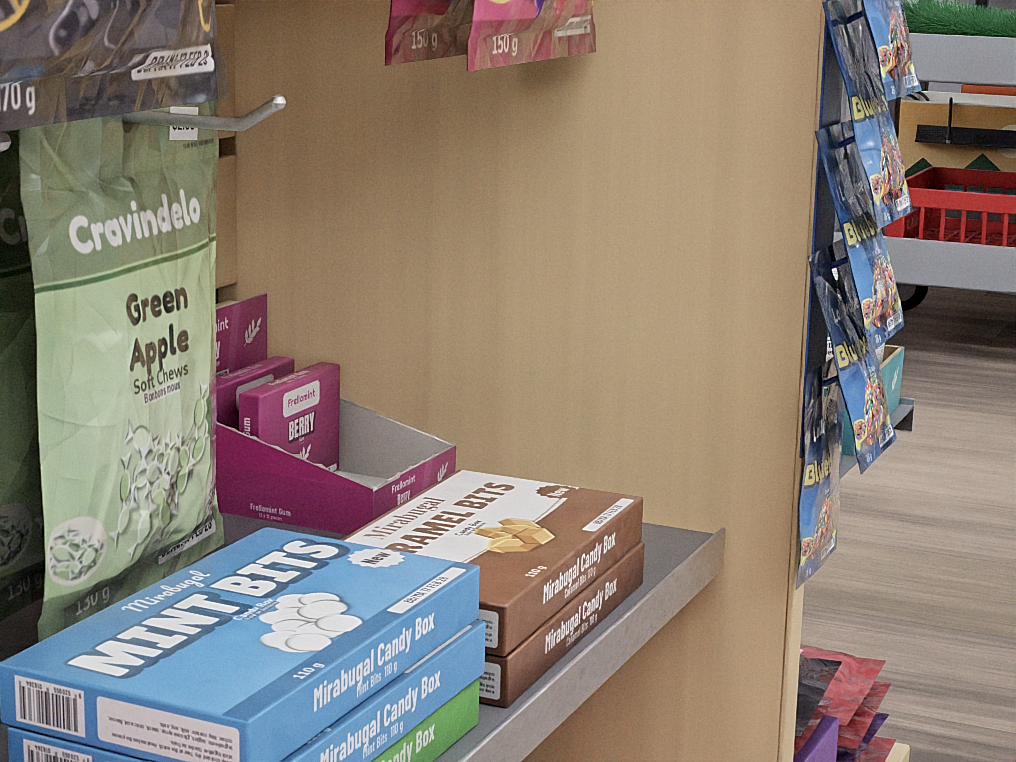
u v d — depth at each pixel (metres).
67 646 0.566
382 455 0.949
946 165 3.915
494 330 0.917
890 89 0.801
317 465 0.865
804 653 1.176
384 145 0.921
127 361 0.697
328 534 0.866
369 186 0.929
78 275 0.670
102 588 0.708
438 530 0.749
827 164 0.812
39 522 0.713
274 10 0.931
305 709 0.547
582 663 0.720
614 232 0.881
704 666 0.908
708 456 0.885
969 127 3.879
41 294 0.658
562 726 0.948
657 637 0.915
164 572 0.762
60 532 0.682
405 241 0.927
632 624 0.770
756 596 0.889
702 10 0.841
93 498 0.688
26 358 0.694
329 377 0.935
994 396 2.805
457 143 0.905
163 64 0.547
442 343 0.931
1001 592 1.956
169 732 0.530
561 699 0.704
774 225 0.848
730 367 0.871
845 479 2.356
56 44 0.483
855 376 0.835
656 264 0.875
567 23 0.804
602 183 0.878
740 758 0.910
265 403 0.881
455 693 0.637
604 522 0.765
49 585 0.683
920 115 3.916
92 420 0.682
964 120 3.880
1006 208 2.993
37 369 0.661
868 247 0.830
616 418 0.900
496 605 0.670
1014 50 2.879
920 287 3.405
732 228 0.856
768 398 0.866
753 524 0.882
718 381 0.875
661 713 0.923
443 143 0.908
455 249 0.917
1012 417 2.682
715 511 0.889
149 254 0.711
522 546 0.733
